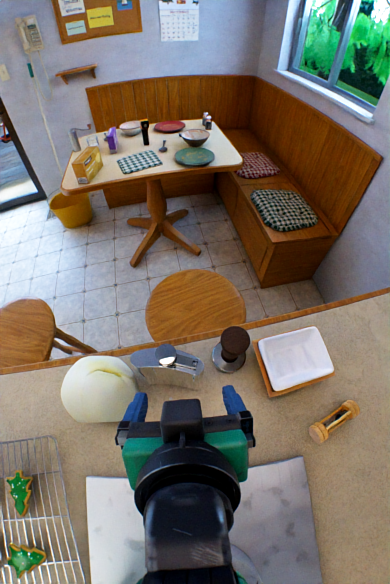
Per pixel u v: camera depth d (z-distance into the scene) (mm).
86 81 1360
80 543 246
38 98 1292
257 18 1185
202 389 384
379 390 376
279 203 1317
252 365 407
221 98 1710
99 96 1475
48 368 391
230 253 1741
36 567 216
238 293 821
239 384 389
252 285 1598
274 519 267
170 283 836
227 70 1520
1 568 205
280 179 1523
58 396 366
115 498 279
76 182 988
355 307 470
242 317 773
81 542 247
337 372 397
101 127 1695
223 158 1092
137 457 125
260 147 1786
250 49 1389
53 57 1139
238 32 1267
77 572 221
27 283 1581
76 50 1152
